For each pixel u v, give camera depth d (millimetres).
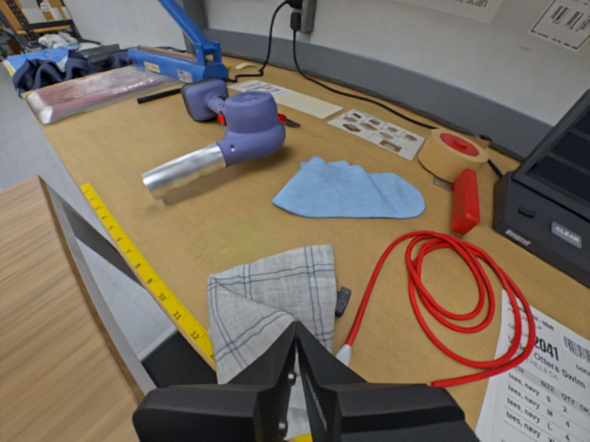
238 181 276
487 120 411
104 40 1397
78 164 281
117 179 264
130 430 112
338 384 58
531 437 125
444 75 438
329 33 531
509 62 349
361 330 175
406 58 464
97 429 109
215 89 332
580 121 210
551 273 228
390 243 235
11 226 195
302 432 126
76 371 126
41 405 111
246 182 276
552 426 129
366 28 471
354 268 212
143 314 958
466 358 162
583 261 215
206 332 162
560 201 256
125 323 919
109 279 1042
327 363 71
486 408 138
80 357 132
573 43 278
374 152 355
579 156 223
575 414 134
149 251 202
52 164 1618
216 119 387
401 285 204
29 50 1290
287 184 258
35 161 1634
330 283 164
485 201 308
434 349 166
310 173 272
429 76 440
